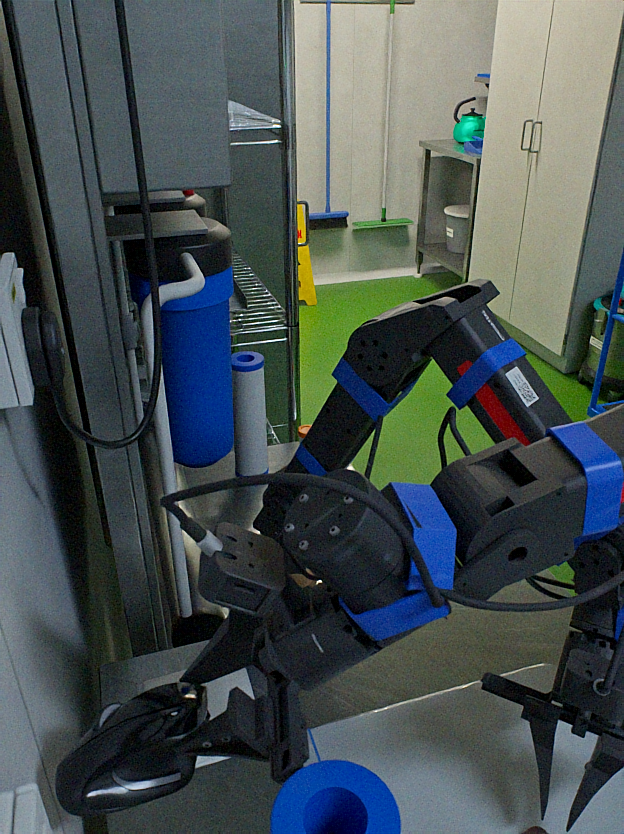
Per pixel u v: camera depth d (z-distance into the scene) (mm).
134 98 532
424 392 3270
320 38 4007
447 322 556
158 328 590
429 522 405
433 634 798
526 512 405
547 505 407
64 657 694
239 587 409
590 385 3331
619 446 424
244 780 643
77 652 807
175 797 629
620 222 3090
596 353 3148
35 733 490
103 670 754
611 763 556
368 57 4135
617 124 2860
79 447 1351
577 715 573
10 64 1145
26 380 476
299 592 440
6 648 441
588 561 565
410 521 402
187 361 849
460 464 445
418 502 421
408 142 4449
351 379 659
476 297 585
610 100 2816
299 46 3993
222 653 506
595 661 540
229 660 510
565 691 521
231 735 429
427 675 747
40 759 494
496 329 588
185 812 617
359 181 4471
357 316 4143
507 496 410
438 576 400
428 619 418
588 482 413
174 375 859
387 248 4749
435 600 398
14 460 581
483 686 621
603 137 2885
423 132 4449
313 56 4041
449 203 4733
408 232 4741
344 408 686
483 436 2914
